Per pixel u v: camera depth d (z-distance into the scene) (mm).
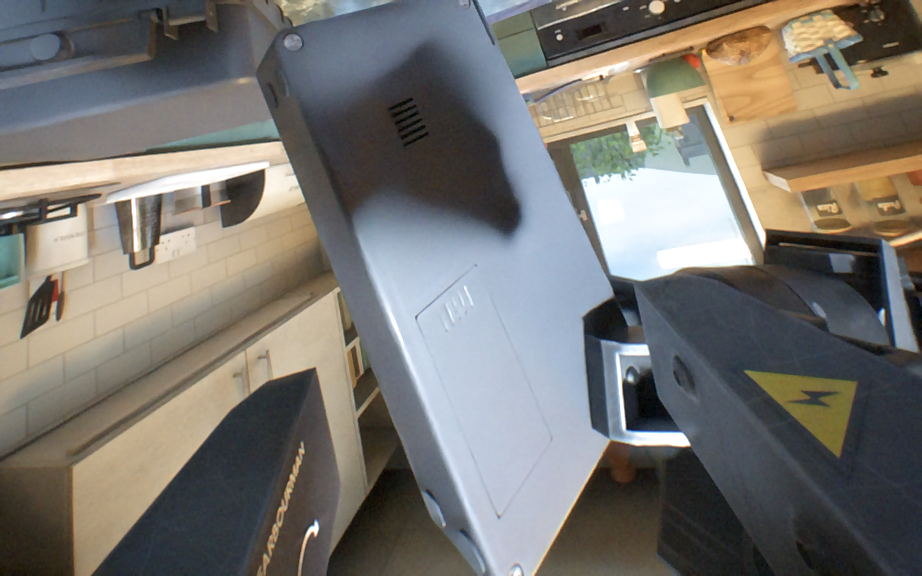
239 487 61
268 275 1764
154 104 322
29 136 320
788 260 233
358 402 1652
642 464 1488
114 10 323
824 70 1261
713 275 191
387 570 1356
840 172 1242
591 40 1211
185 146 1017
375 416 1843
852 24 1143
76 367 1123
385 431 1795
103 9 322
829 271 216
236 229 1696
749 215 1575
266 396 77
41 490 864
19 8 321
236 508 58
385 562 1385
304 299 1587
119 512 886
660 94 1333
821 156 1435
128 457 928
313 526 67
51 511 845
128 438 939
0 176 671
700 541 164
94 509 854
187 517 58
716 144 1655
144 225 1258
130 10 324
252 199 1534
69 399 1091
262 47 375
